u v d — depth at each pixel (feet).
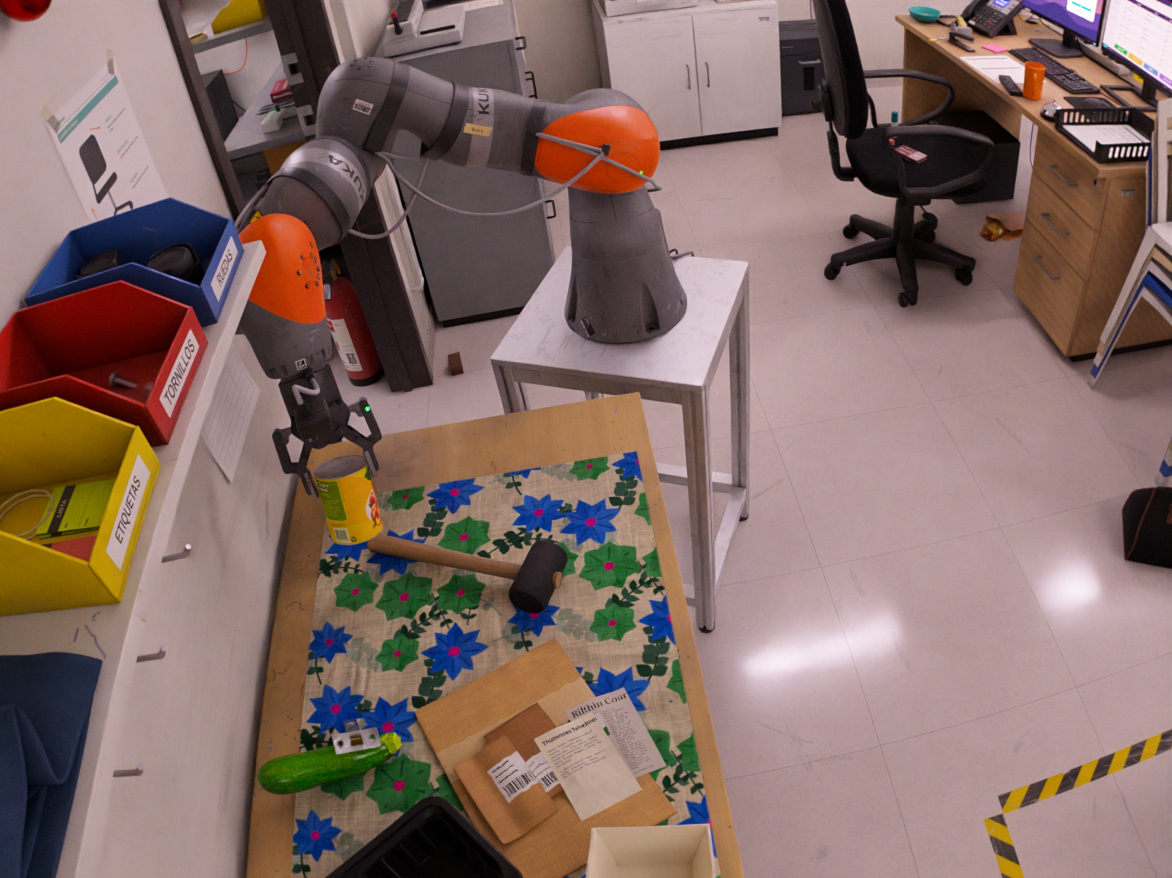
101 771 1.342
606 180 4.351
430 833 2.895
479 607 3.786
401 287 8.386
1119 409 7.625
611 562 3.885
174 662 2.933
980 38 9.305
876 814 5.214
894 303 9.331
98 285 2.238
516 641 3.628
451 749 3.249
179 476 1.958
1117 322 7.232
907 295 9.054
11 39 2.224
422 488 4.390
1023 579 6.408
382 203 8.161
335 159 3.659
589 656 3.527
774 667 6.226
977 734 5.501
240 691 3.451
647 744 3.184
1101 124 7.195
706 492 5.378
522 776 3.092
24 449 1.847
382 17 9.276
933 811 5.139
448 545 4.081
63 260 2.464
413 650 3.650
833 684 6.036
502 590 3.842
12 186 2.244
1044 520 6.806
